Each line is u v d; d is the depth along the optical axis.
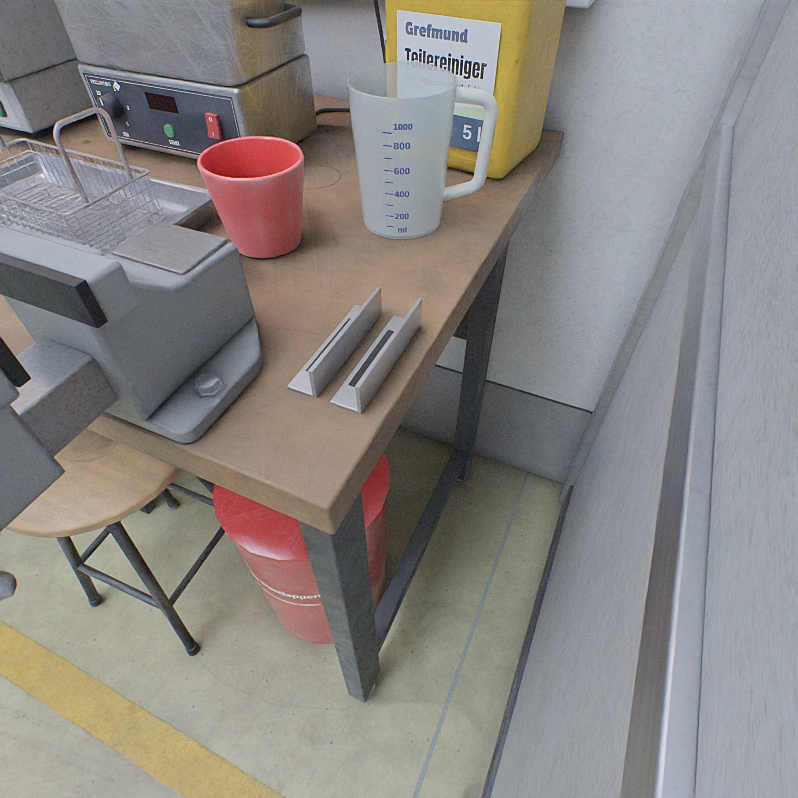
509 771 0.762
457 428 1.264
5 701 1.086
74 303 0.296
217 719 1.058
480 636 1.161
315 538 0.555
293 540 0.820
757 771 0.173
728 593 0.238
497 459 1.481
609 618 0.453
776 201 0.372
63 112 0.820
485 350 1.073
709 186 0.614
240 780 0.988
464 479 1.440
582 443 1.208
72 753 1.022
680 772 0.215
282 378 0.447
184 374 0.414
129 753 1.020
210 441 0.400
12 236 0.324
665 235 0.876
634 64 0.739
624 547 0.487
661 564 0.303
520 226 0.975
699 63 0.708
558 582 0.938
